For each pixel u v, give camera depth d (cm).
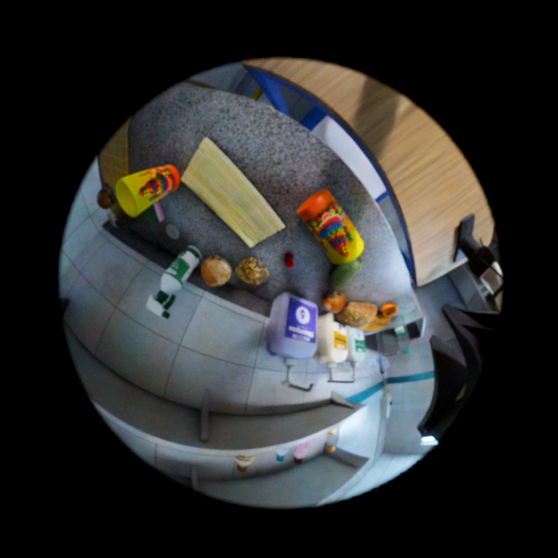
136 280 27.2
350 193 16.5
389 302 41.1
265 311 53.1
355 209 18.5
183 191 18.8
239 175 16.2
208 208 22.7
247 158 14.3
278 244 29.2
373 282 33.6
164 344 26.6
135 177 7.3
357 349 57.5
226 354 37.6
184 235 29.9
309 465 19.6
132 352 18.3
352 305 42.7
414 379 74.0
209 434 13.6
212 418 20.8
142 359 19.7
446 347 5.5
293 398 41.4
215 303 44.0
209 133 9.9
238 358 39.3
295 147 12.3
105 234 19.0
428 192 10.1
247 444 14.1
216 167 14.7
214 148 11.8
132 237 27.8
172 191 17.2
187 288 39.5
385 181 14.1
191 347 31.8
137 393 12.0
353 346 57.5
